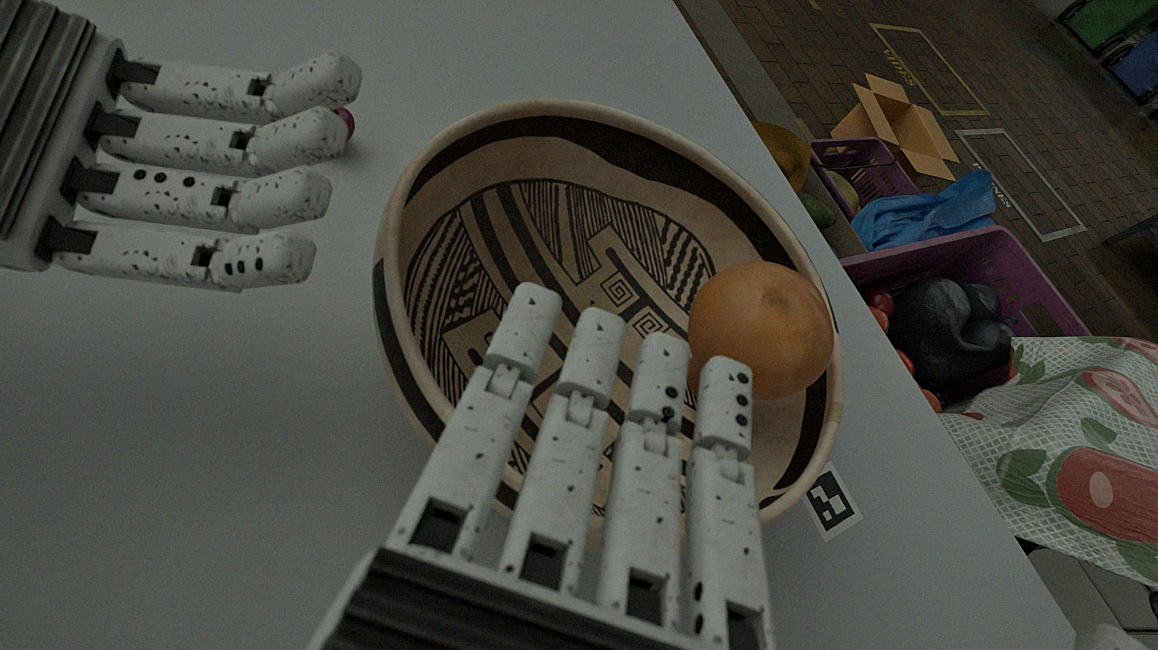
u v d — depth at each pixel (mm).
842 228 1168
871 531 362
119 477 231
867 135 2070
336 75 160
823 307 245
